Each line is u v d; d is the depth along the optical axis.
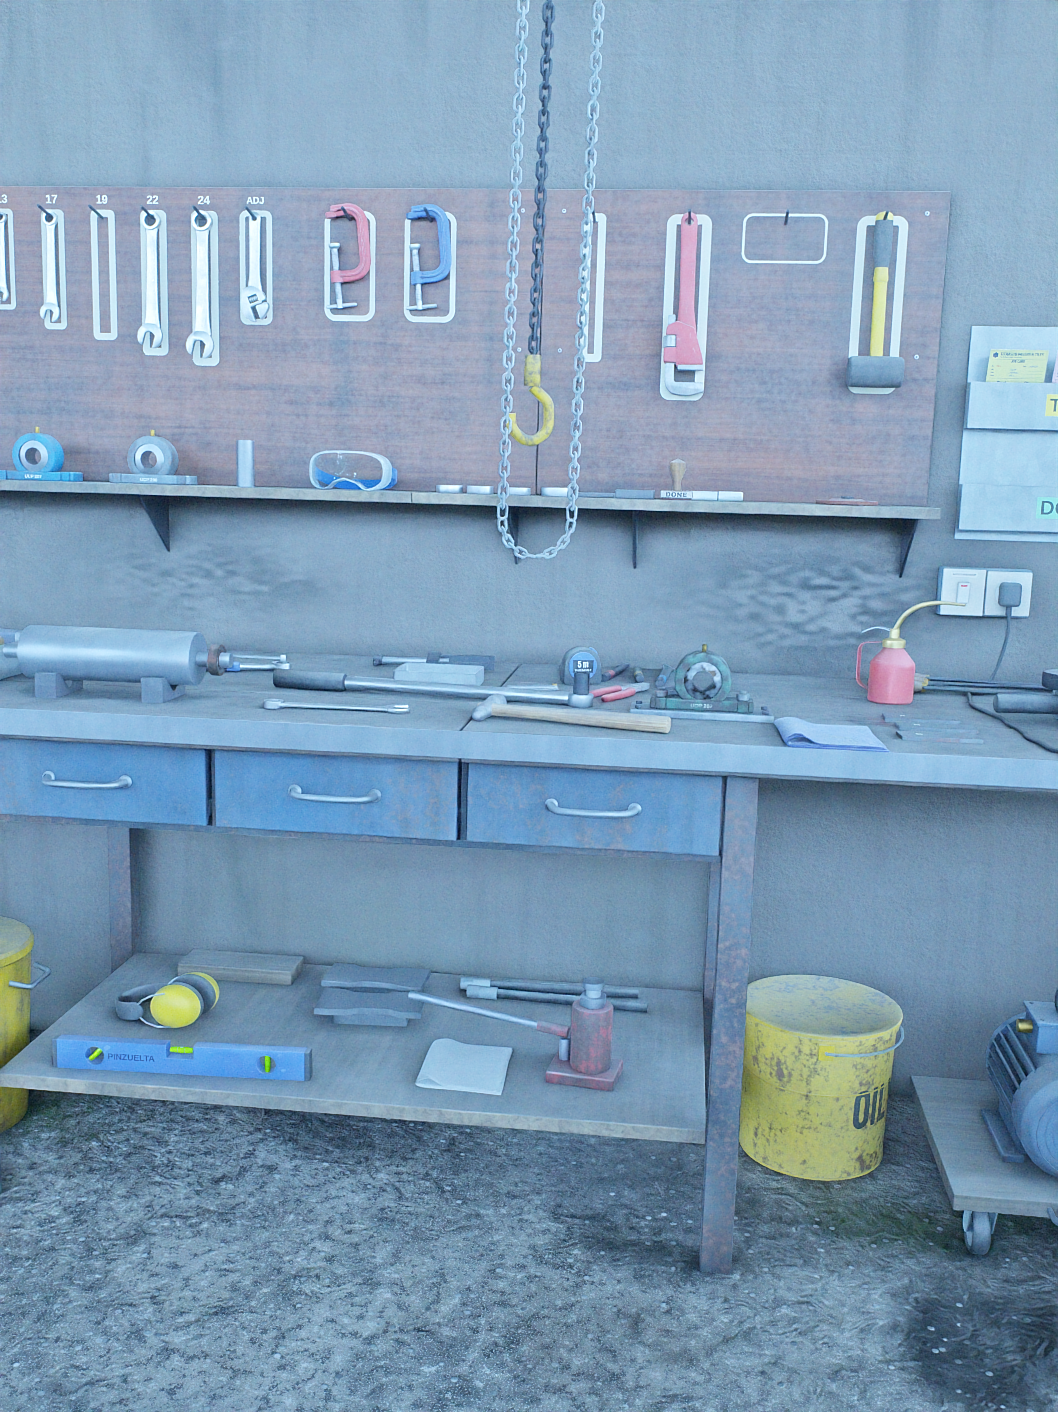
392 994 2.581
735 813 2.032
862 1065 2.424
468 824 2.084
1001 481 2.577
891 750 1.948
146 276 2.670
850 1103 2.433
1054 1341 2.014
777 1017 2.481
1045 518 2.547
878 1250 2.240
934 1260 2.216
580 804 2.058
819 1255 2.221
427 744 2.014
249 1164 2.458
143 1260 2.153
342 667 2.608
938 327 2.532
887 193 2.503
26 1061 2.344
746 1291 2.116
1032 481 2.571
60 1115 2.622
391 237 2.619
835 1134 2.441
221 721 2.046
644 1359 1.946
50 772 2.146
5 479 2.691
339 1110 2.234
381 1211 2.315
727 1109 2.113
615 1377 1.906
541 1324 2.020
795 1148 2.459
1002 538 2.595
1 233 2.696
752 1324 2.034
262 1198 2.345
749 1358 1.955
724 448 2.614
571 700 2.236
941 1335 2.021
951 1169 2.234
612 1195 2.388
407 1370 1.908
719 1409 1.846
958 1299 2.111
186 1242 2.206
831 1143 2.444
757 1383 1.901
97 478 2.768
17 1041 2.558
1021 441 2.561
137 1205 2.312
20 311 2.728
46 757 2.146
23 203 2.691
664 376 2.604
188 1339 1.962
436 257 2.616
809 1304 2.088
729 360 2.585
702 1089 2.310
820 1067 2.416
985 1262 2.214
